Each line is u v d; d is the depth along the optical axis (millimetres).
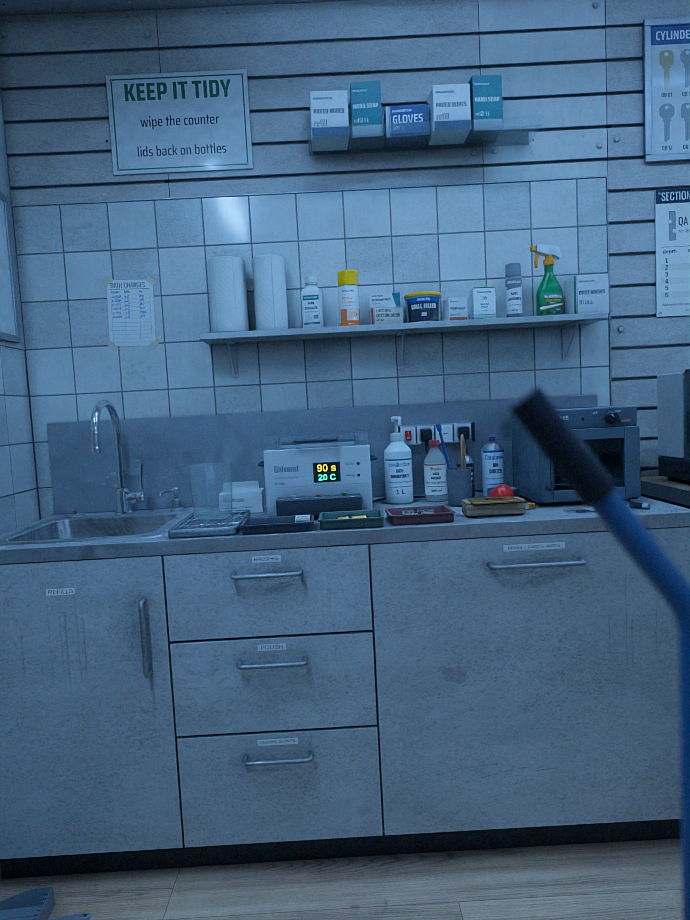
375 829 1553
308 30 1942
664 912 1410
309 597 1507
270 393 2024
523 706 1535
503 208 1990
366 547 1500
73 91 1946
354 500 1652
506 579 1510
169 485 2037
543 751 1544
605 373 2033
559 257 1928
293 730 1540
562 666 1528
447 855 1620
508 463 2046
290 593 1506
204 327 2005
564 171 1983
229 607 1507
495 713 1535
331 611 1511
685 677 520
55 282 1989
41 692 1516
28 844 1544
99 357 2008
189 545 1492
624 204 1994
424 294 1879
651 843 1627
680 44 1952
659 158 1972
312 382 2024
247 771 1538
